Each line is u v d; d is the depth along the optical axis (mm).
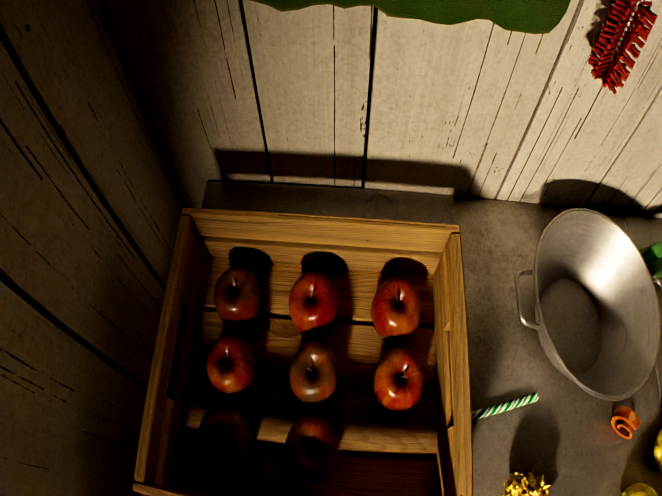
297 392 514
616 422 514
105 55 482
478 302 620
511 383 565
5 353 325
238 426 490
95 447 486
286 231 567
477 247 659
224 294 559
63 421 418
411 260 598
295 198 712
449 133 589
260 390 569
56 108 393
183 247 535
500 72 489
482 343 593
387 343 590
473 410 553
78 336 465
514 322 603
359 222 537
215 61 530
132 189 588
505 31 441
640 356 485
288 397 564
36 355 374
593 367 554
